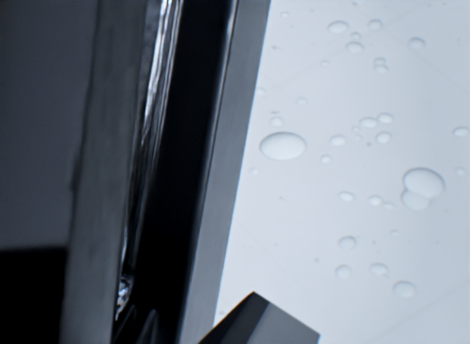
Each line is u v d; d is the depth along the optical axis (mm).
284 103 252
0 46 58
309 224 235
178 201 99
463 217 230
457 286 223
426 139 241
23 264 66
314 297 226
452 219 231
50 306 70
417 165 238
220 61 94
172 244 101
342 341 220
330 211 236
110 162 74
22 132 62
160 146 99
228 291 230
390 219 233
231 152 104
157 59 96
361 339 220
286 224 236
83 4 64
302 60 257
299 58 258
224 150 101
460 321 219
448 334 218
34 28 60
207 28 94
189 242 100
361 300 224
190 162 98
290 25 263
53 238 68
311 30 261
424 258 227
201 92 96
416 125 244
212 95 95
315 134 246
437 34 255
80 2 63
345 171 240
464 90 246
